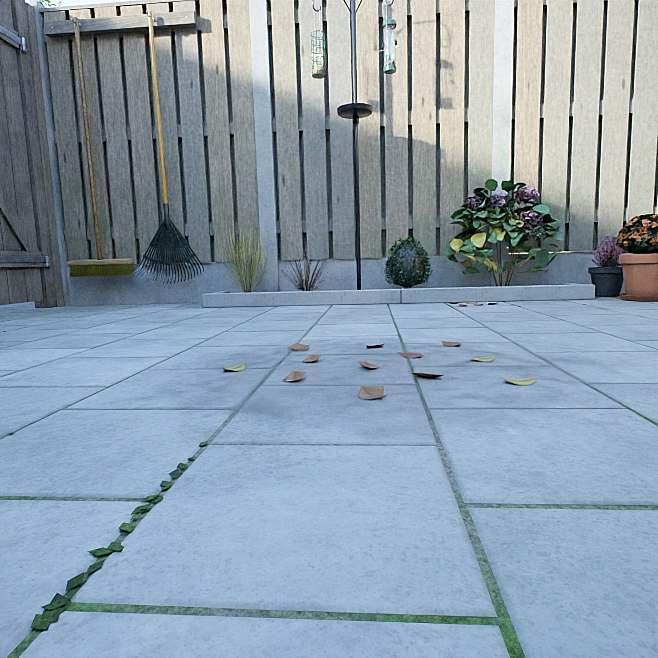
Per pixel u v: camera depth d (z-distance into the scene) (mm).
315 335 1559
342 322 1869
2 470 568
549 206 2834
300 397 842
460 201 2873
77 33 2831
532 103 2766
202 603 335
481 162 2833
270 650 292
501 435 633
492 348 1245
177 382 977
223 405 805
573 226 2839
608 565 363
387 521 432
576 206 2822
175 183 3004
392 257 2732
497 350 1216
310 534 415
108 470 559
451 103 2802
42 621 321
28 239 2851
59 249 3113
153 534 423
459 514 442
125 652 294
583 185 2803
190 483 520
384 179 2950
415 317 1963
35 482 533
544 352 1184
